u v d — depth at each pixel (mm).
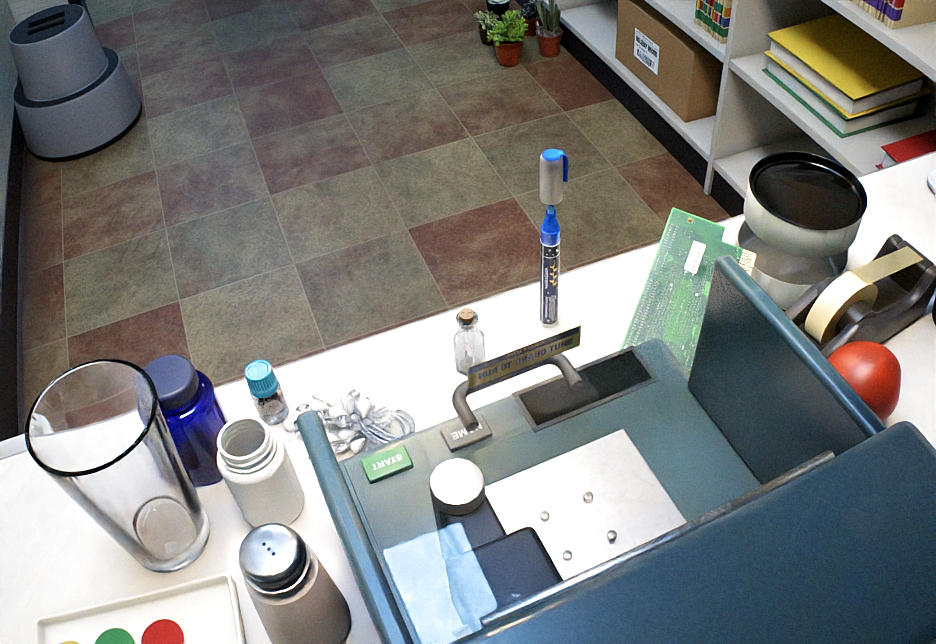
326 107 2588
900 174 808
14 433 1750
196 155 2464
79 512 596
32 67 2328
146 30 3103
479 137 2418
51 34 2296
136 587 552
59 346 1956
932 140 1539
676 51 2128
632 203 2174
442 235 2134
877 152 1605
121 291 2075
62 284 2111
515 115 2486
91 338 1967
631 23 2300
